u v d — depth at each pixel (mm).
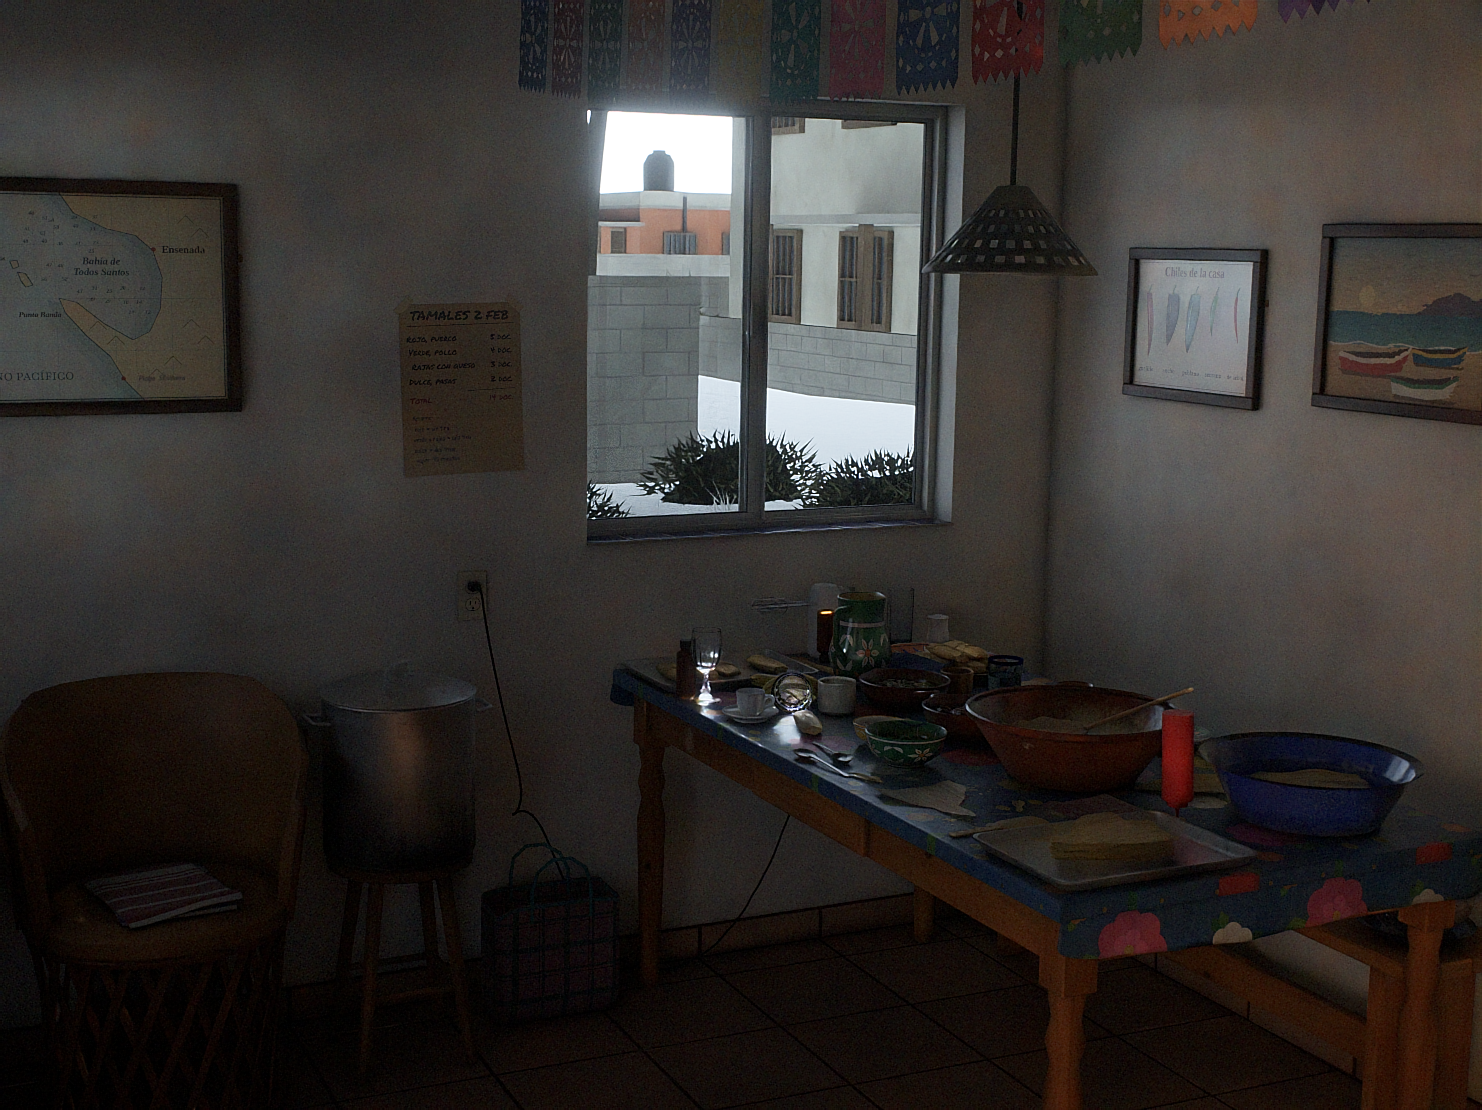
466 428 4437
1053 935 3123
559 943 4477
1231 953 4344
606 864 4756
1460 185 3869
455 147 4332
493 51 4337
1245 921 3200
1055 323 5095
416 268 4333
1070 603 5110
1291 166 4289
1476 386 3847
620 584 4662
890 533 4970
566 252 4480
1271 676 4434
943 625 4899
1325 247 4181
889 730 3890
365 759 4051
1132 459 4844
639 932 4691
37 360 4009
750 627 4833
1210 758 3553
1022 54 2559
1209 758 3543
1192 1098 4149
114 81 4003
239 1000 4195
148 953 3735
